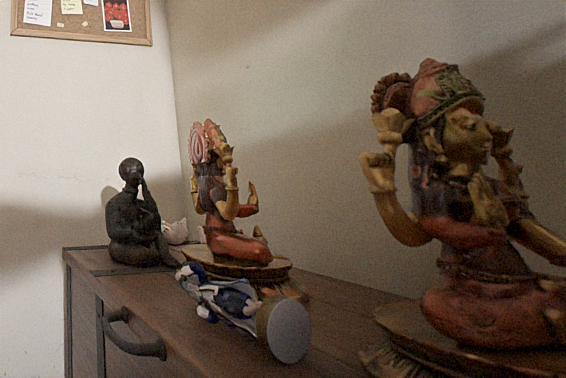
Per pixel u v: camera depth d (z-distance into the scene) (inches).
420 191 11.70
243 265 19.32
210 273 20.15
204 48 42.56
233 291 14.67
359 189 23.94
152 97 48.66
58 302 39.72
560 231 15.43
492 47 17.74
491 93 17.72
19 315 38.58
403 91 13.77
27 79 45.53
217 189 21.91
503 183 12.08
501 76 17.39
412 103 12.72
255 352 13.20
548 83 15.90
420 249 20.43
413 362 10.31
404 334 10.21
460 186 11.57
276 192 30.95
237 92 36.43
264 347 12.46
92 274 25.22
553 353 9.09
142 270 25.90
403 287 21.20
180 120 47.50
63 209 42.39
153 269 26.16
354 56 24.59
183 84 47.07
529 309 9.48
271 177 31.57
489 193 10.20
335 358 12.76
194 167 26.10
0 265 39.42
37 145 43.66
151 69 49.74
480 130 11.59
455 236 10.53
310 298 19.27
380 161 11.70
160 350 14.57
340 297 19.36
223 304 14.76
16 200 41.51
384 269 22.26
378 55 23.04
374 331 14.91
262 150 32.74
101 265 28.02
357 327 15.34
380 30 22.98
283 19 30.86
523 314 9.34
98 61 48.31
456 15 19.18
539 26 16.23
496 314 9.35
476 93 11.91
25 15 47.16
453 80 12.15
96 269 26.71
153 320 16.47
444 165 11.88
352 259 24.24
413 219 11.62
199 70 43.45
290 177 29.54
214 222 22.17
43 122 44.55
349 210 24.56
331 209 25.87
